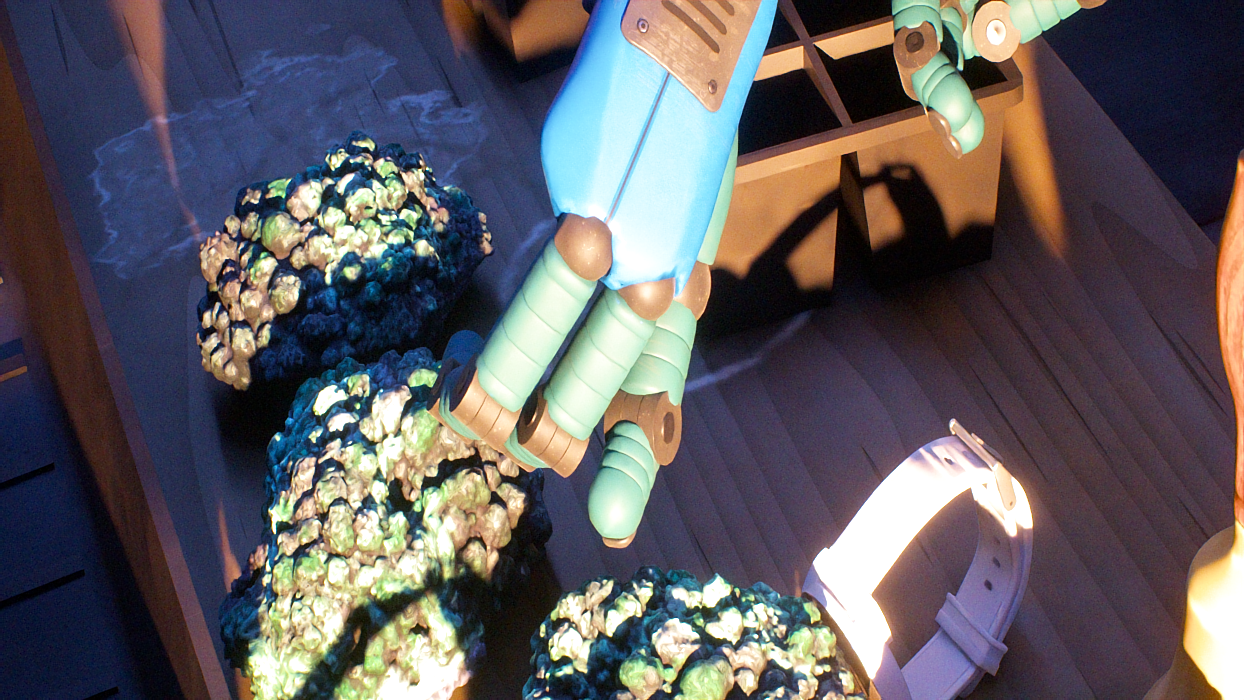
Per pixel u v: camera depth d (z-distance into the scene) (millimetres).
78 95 1219
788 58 1044
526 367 823
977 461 852
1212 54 2771
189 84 1213
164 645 886
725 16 828
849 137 997
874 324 1026
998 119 1016
